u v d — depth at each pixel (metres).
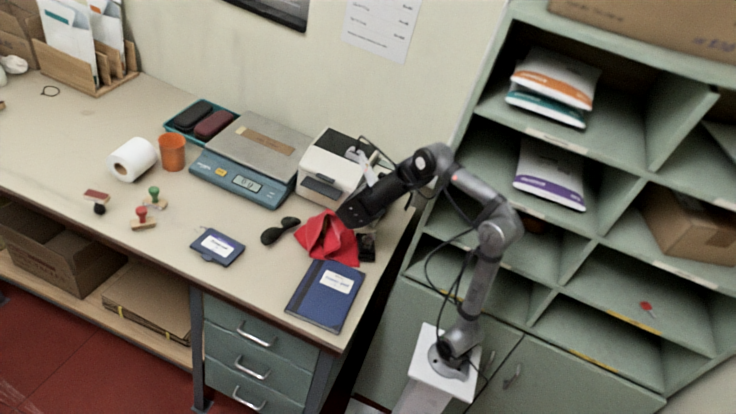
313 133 1.755
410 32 1.404
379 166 1.580
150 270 1.859
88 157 1.497
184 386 1.897
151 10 1.712
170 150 1.466
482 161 1.265
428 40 1.402
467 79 1.425
